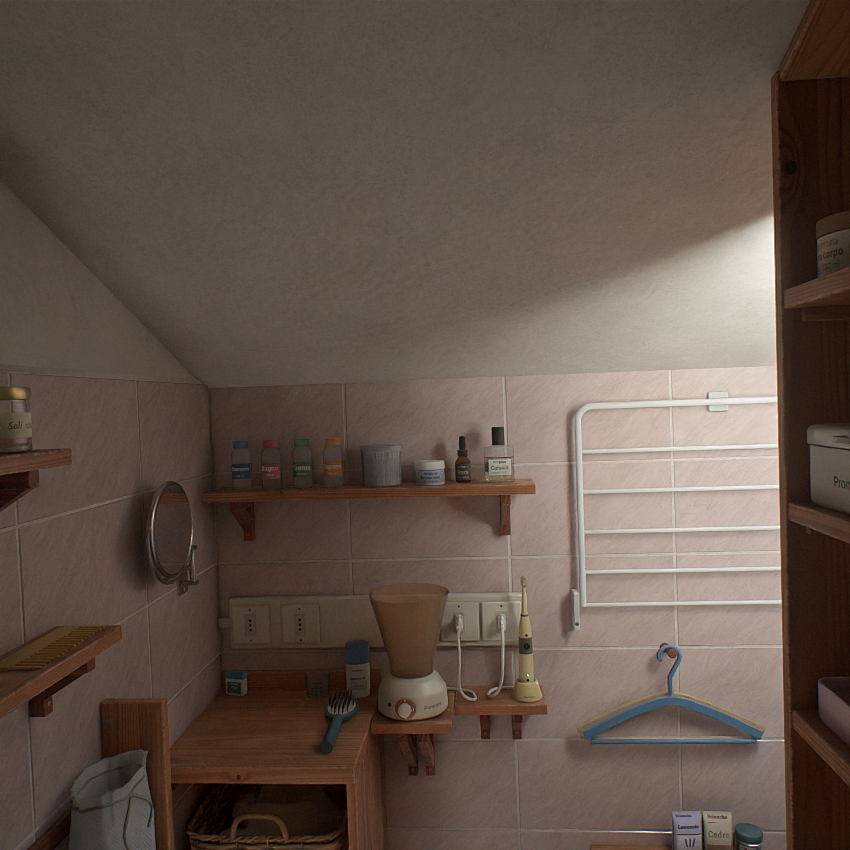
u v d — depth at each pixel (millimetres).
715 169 940
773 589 1553
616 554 1577
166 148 895
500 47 756
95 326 1171
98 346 1178
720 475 1553
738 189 979
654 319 1333
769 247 1112
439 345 1430
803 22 712
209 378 1577
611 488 1571
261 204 1002
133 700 1132
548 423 1576
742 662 1564
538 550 1587
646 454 1563
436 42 749
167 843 1129
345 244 1096
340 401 1608
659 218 1040
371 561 1617
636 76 794
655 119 855
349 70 783
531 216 1033
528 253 1123
